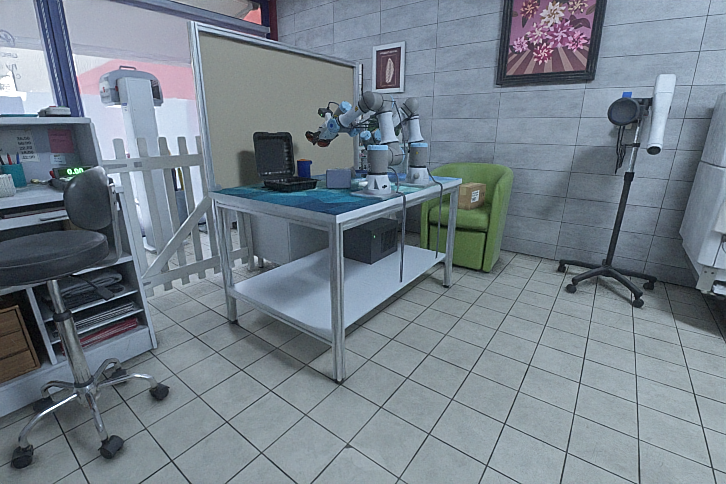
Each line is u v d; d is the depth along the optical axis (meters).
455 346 1.648
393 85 3.238
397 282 1.818
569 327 1.797
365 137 1.838
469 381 1.413
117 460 1.048
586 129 2.398
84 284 1.391
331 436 1.155
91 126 1.408
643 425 1.172
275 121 1.864
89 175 0.935
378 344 1.667
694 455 1.046
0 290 1.130
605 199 2.433
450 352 1.603
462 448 1.106
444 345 1.657
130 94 2.557
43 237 1.045
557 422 1.199
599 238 2.518
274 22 3.971
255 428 1.184
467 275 2.466
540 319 1.879
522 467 1.035
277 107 1.856
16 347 1.213
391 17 3.082
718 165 1.632
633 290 2.001
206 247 3.062
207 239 3.291
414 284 2.323
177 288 2.255
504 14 2.492
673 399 1.284
